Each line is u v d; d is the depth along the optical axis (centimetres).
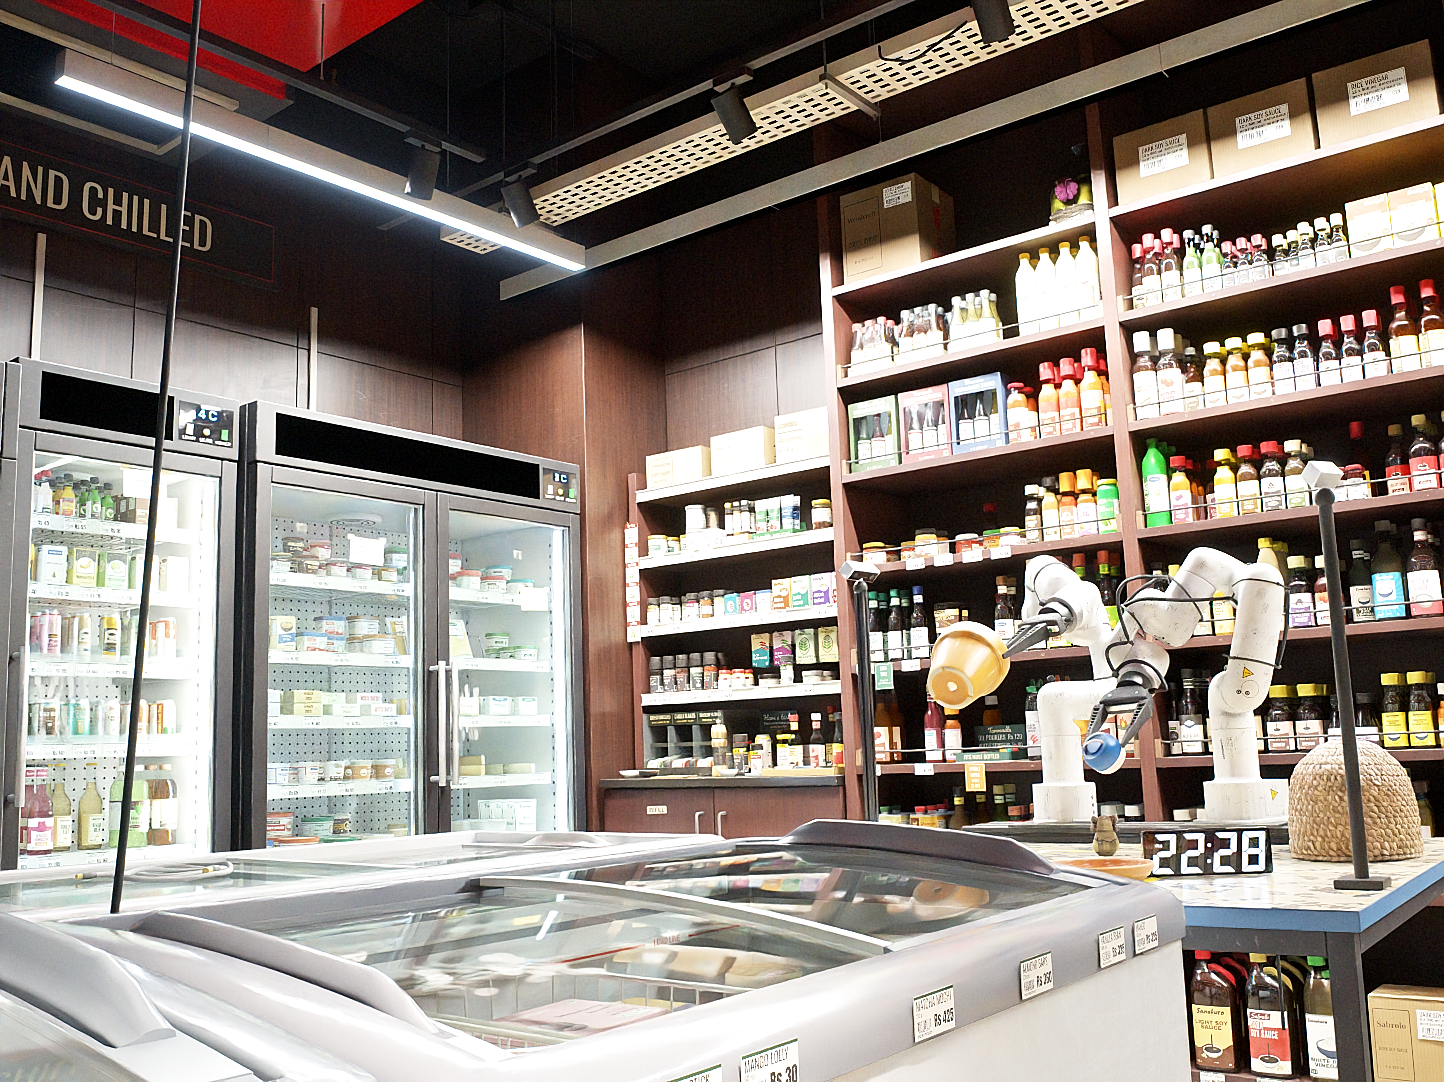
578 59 497.6
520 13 436.1
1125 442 351.1
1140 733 341.0
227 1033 66.1
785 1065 83.4
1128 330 361.2
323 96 337.4
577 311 483.9
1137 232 372.0
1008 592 380.9
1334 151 323.6
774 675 441.1
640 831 444.6
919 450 398.7
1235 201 351.8
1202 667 372.2
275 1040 65.9
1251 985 319.2
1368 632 308.6
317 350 469.3
